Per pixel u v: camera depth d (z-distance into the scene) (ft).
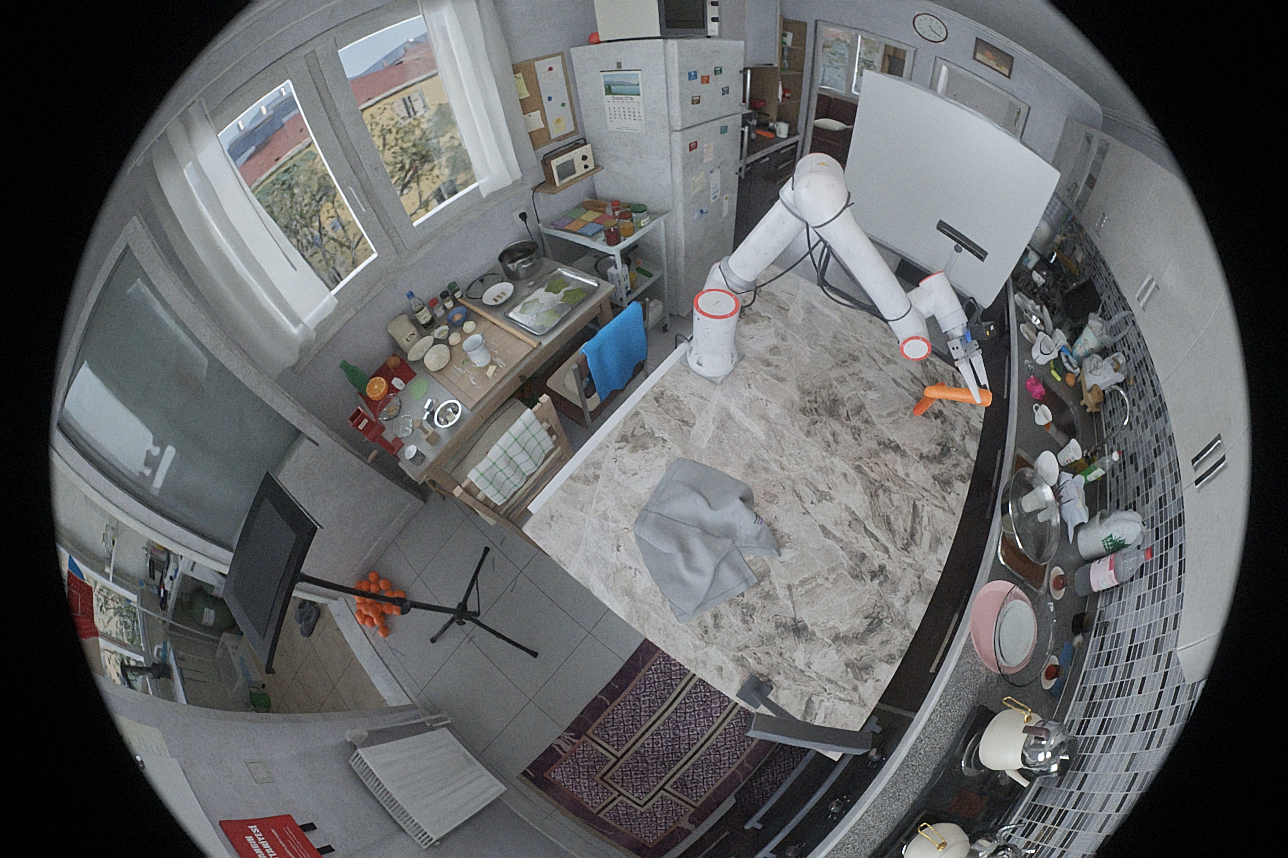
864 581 2.555
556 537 2.919
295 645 4.925
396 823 1.945
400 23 1.507
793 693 2.240
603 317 5.239
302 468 3.692
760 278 4.142
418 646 5.094
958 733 1.760
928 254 4.948
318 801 1.378
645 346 4.660
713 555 2.636
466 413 4.095
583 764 4.206
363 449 5.159
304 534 1.788
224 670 3.836
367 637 5.123
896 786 1.671
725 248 7.279
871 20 3.654
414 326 4.919
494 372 4.261
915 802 1.519
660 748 4.293
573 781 4.067
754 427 3.235
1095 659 1.331
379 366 4.731
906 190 4.332
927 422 3.127
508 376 4.286
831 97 11.357
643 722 4.499
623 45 3.078
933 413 3.167
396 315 4.536
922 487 2.842
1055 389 3.207
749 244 2.690
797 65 6.312
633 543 2.859
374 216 3.355
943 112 2.709
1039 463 2.633
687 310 7.539
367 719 3.246
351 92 1.852
